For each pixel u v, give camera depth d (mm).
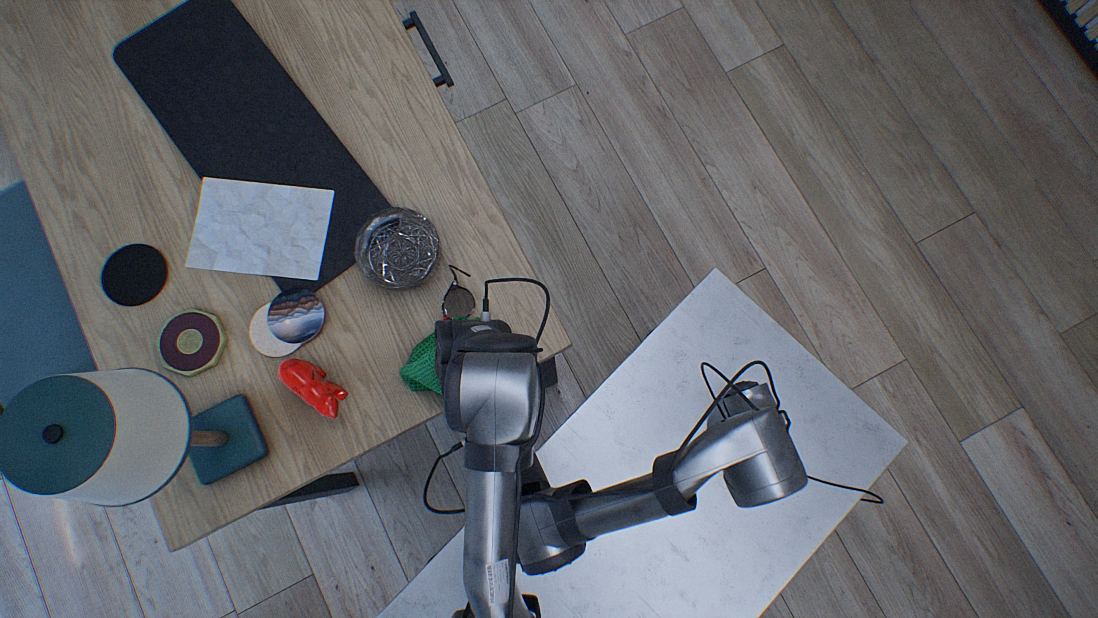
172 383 744
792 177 1854
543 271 1794
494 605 495
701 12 1960
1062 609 1626
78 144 1056
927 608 1625
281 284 1007
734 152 1869
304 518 1660
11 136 1058
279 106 1068
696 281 1792
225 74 1079
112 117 1066
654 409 1022
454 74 1914
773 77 1918
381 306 1005
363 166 1052
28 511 1659
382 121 1068
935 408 1725
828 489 999
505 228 1032
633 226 1822
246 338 994
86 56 1088
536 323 1001
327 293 1009
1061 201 1844
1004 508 1674
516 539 496
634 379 1031
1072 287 1794
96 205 1036
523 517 630
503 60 1924
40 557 1637
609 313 1771
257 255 1015
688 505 552
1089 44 1893
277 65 1083
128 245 1019
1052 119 1895
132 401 670
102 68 1084
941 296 1786
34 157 1051
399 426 968
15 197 1332
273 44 1095
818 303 1780
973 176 1858
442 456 811
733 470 562
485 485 507
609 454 1007
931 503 1675
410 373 924
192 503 945
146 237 1025
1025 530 1664
